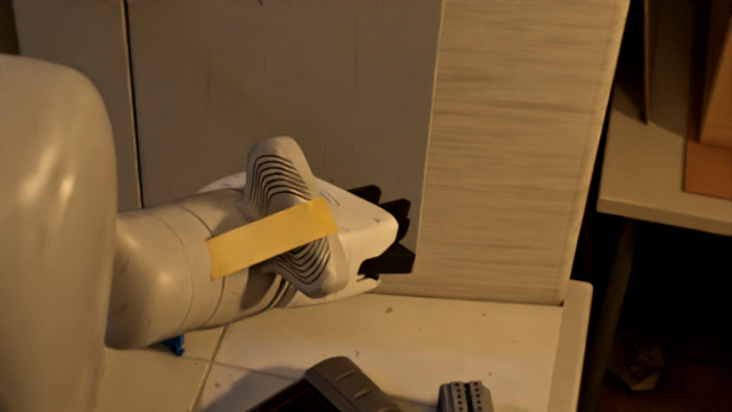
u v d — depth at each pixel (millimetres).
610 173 1603
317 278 746
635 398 2261
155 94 974
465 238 1226
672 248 2504
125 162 1019
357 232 819
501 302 1277
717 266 2471
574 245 1234
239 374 1202
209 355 1216
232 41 939
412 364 1219
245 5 918
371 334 1241
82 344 334
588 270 2287
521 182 1177
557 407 1193
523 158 1159
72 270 318
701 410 2249
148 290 693
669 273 2465
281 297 795
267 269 759
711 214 1562
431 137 1147
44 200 309
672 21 1819
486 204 1197
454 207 1201
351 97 968
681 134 1658
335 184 1025
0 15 978
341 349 1227
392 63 946
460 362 1223
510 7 1055
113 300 697
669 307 2407
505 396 1198
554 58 1086
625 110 1685
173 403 1177
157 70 959
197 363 1209
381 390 1156
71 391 338
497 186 1182
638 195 1579
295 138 996
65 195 313
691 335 2352
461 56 1089
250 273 753
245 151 1007
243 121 987
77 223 317
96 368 359
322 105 974
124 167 1023
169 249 705
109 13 927
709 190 1583
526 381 1211
